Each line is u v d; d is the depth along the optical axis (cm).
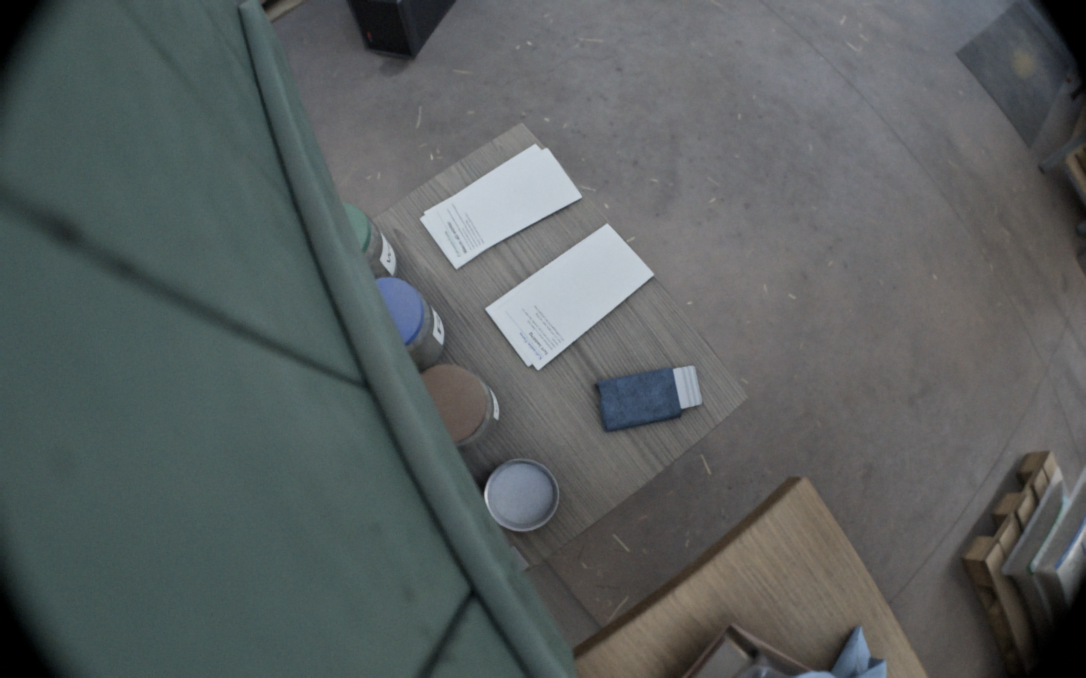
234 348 12.9
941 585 119.9
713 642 33.5
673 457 70.5
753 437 133.3
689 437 71.1
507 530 68.5
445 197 79.5
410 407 25.7
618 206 148.3
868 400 134.8
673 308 75.3
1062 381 133.6
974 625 114.8
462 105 157.0
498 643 22.0
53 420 5.1
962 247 146.0
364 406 23.6
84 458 5.5
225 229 15.9
